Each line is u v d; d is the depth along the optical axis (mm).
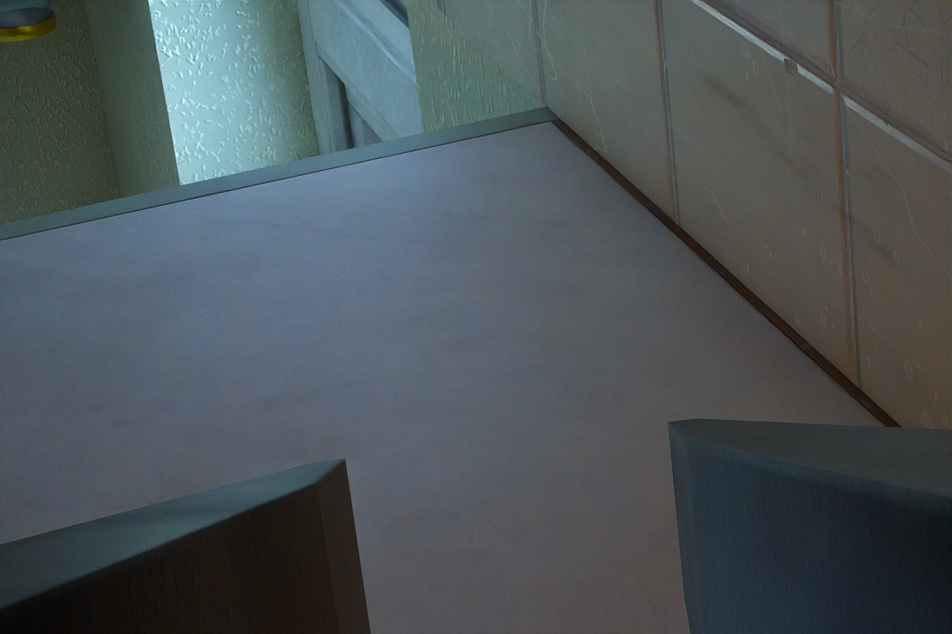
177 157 2296
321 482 111
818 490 86
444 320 829
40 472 759
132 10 2366
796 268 775
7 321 871
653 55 864
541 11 987
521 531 691
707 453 104
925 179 666
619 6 889
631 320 812
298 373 804
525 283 850
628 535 682
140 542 87
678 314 812
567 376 779
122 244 926
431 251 885
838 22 699
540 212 908
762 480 94
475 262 872
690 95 836
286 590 102
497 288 848
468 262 872
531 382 778
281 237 914
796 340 784
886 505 77
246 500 102
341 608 113
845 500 82
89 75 2810
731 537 102
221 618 92
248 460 750
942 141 650
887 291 708
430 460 737
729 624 105
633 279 842
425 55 1230
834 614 86
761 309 808
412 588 669
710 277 836
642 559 669
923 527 74
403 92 1920
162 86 2273
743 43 776
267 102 2303
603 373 778
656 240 871
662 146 877
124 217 952
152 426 780
